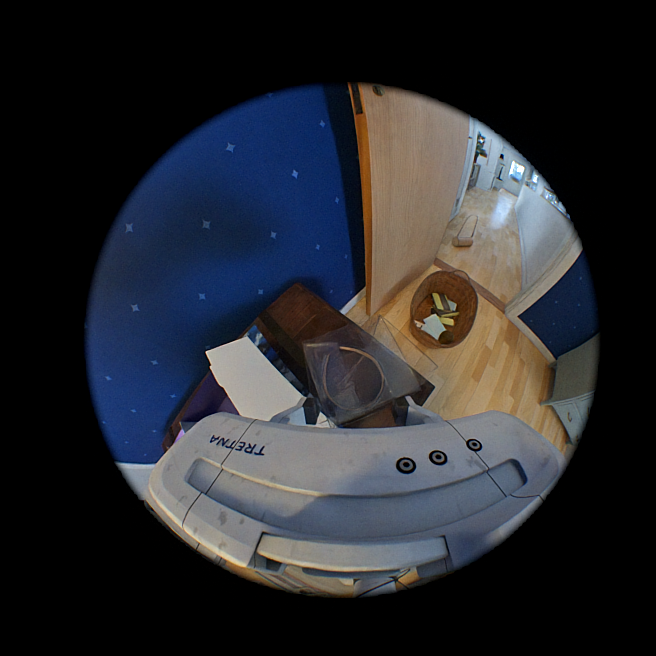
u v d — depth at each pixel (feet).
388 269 2.223
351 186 1.312
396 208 1.335
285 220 1.160
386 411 0.977
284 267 1.528
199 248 0.773
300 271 1.732
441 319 2.811
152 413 0.935
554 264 1.003
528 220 3.027
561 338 1.411
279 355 1.260
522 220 3.872
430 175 1.131
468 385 2.311
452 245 3.817
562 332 1.345
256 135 0.415
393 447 0.188
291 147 0.648
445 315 2.703
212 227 0.751
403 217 1.514
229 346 0.908
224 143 0.332
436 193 1.457
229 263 1.050
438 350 2.672
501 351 2.396
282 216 1.111
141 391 0.764
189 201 0.492
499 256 3.469
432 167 1.030
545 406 1.597
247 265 1.195
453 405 2.236
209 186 0.522
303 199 1.114
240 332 1.594
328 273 2.123
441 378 2.464
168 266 0.646
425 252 2.670
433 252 2.957
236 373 0.776
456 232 4.114
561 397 1.075
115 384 0.453
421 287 2.628
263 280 1.435
